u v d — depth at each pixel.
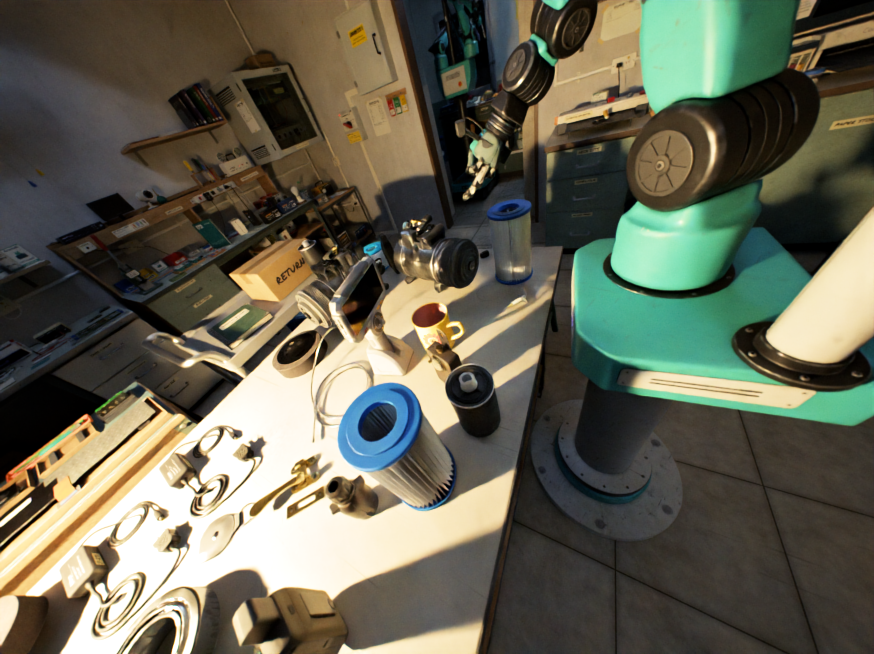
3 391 1.212
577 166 1.504
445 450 0.404
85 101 1.692
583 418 0.765
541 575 0.819
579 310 0.398
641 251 0.363
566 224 1.772
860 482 0.773
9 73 1.466
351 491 0.374
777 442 0.888
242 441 0.598
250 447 0.576
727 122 0.248
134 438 0.633
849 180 1.143
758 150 0.259
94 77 1.712
